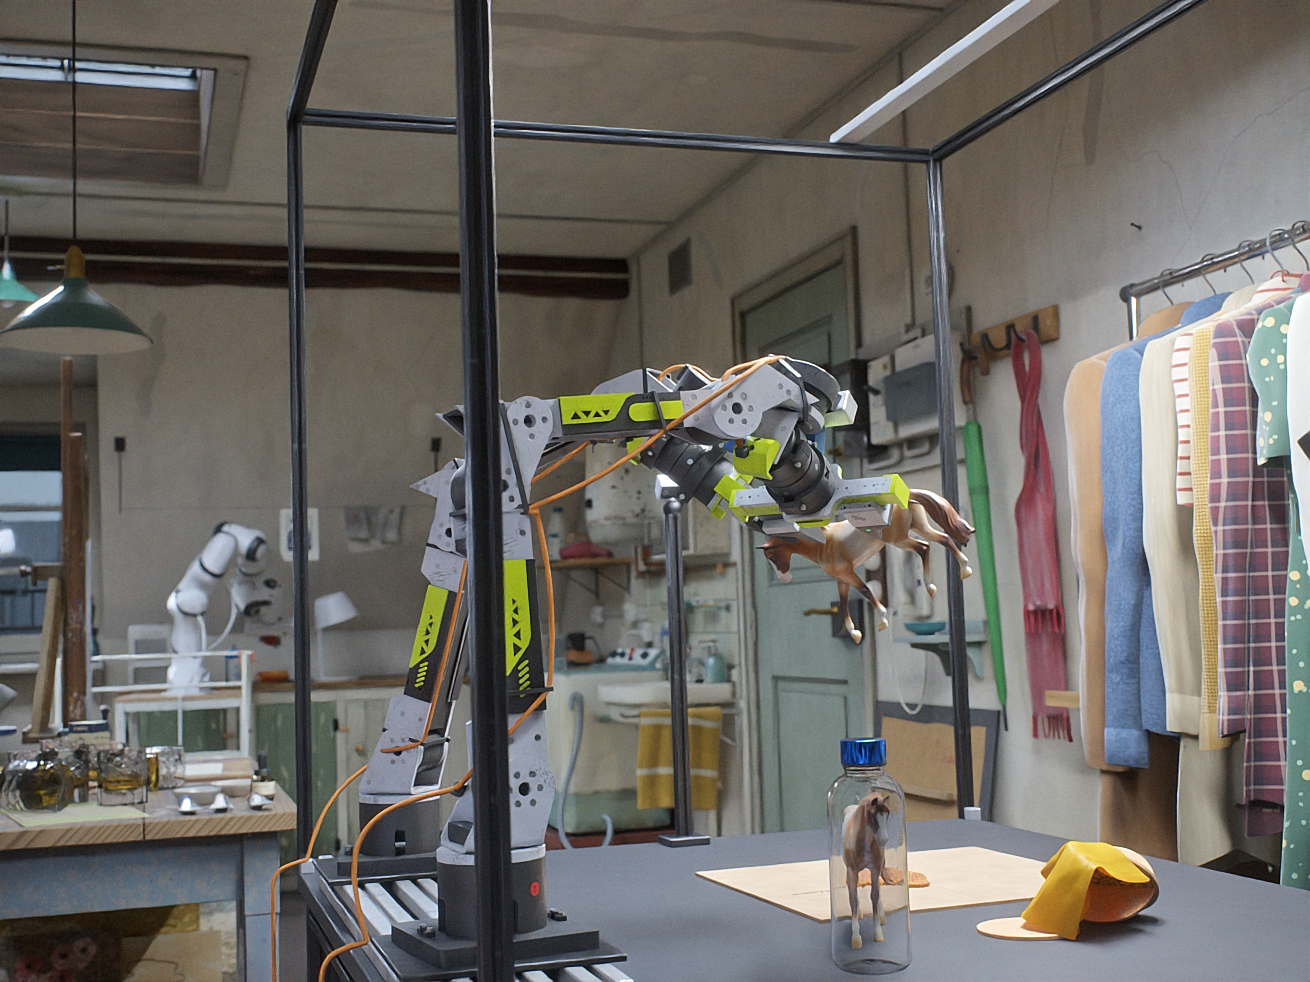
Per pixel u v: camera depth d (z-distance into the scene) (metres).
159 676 6.693
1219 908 1.677
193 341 6.176
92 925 3.569
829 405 1.570
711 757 5.186
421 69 4.181
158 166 5.082
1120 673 2.367
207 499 6.632
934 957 1.486
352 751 6.644
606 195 5.472
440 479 1.862
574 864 2.142
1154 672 2.356
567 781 5.536
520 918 1.348
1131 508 2.354
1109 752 2.372
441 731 1.906
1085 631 2.461
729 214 5.333
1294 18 2.718
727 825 5.389
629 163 5.100
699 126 4.744
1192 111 2.983
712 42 4.058
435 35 3.941
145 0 3.667
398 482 6.828
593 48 4.071
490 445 1.005
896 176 4.153
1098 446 2.446
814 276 4.673
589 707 5.632
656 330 6.097
